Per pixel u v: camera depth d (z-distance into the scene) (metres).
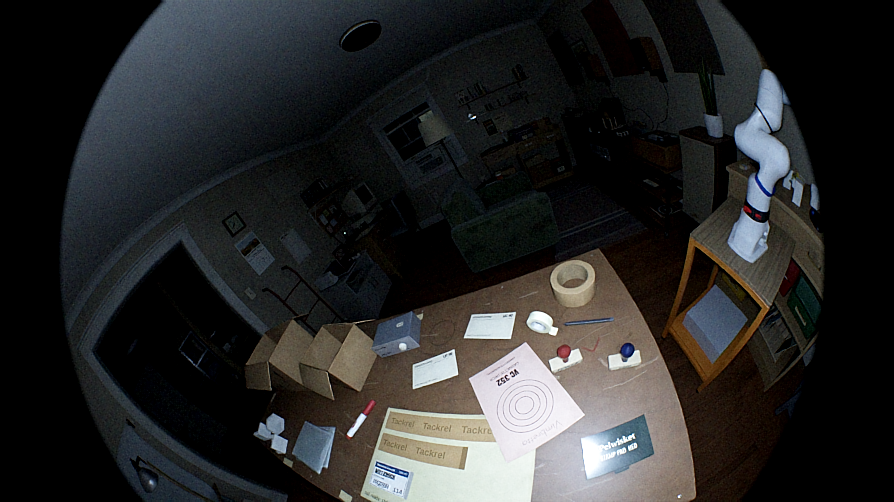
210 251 1.267
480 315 0.581
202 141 0.782
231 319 4.842
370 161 3.353
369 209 3.193
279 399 0.705
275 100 1.172
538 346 0.422
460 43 2.041
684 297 0.807
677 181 1.044
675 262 0.990
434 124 2.047
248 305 1.524
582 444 0.218
